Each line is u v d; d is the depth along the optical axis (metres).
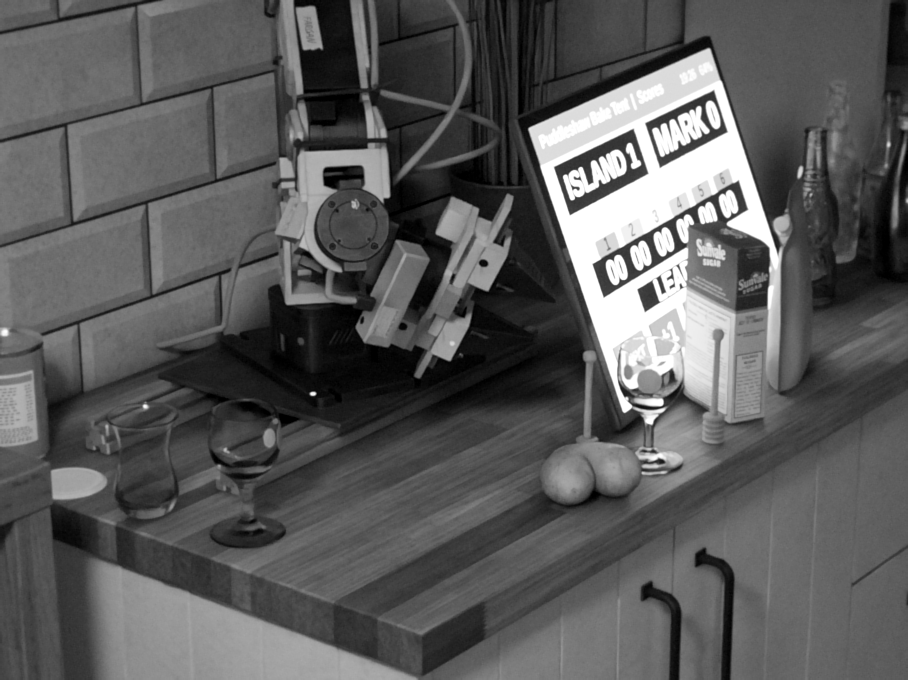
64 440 2.099
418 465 2.038
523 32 2.474
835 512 2.282
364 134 1.930
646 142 2.240
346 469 2.029
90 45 2.138
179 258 2.294
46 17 2.091
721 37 2.930
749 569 2.158
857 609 2.371
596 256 2.117
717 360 2.062
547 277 2.514
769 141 2.927
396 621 1.740
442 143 2.604
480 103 2.489
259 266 2.398
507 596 1.803
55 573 2.008
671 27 2.943
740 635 2.171
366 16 2.450
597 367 2.085
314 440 2.040
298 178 1.893
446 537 1.888
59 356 2.190
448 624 1.745
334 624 1.779
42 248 2.143
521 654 1.865
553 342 2.355
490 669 1.833
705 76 2.374
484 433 2.111
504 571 1.824
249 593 1.833
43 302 2.158
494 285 1.935
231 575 1.841
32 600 1.807
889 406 2.331
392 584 1.802
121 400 2.198
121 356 2.257
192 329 2.332
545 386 2.230
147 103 2.221
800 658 2.286
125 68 2.181
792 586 2.238
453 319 1.961
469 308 1.983
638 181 2.211
